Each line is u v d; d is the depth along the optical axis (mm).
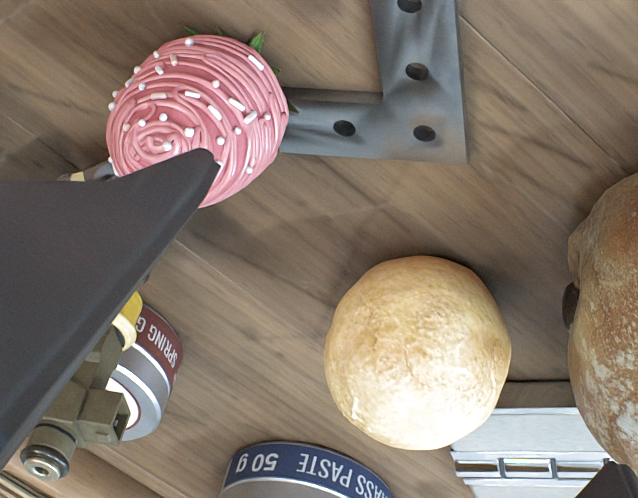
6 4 321
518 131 315
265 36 310
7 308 72
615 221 299
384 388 330
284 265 377
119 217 96
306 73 317
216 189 292
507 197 334
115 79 333
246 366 422
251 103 295
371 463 451
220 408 446
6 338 69
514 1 285
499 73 302
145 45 321
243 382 430
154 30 317
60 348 73
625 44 287
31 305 74
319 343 403
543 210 334
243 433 455
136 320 366
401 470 450
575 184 325
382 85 308
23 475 472
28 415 65
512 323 373
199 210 366
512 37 293
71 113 347
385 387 330
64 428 337
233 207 362
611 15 282
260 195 355
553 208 333
